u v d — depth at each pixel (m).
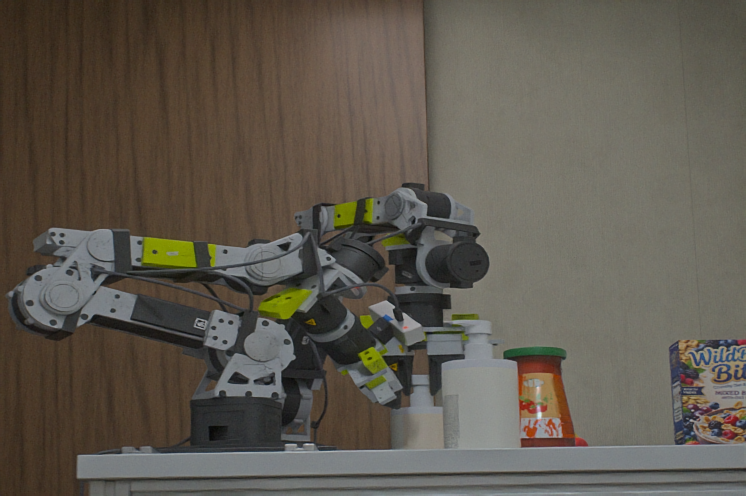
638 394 3.281
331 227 2.606
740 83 3.418
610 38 3.455
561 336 3.316
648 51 3.444
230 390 2.198
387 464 1.832
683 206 3.364
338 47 3.432
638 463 1.826
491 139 3.418
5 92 3.448
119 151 3.405
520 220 3.375
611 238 3.357
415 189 2.477
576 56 3.450
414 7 3.444
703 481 1.831
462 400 2.024
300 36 3.442
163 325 2.189
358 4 3.452
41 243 2.190
